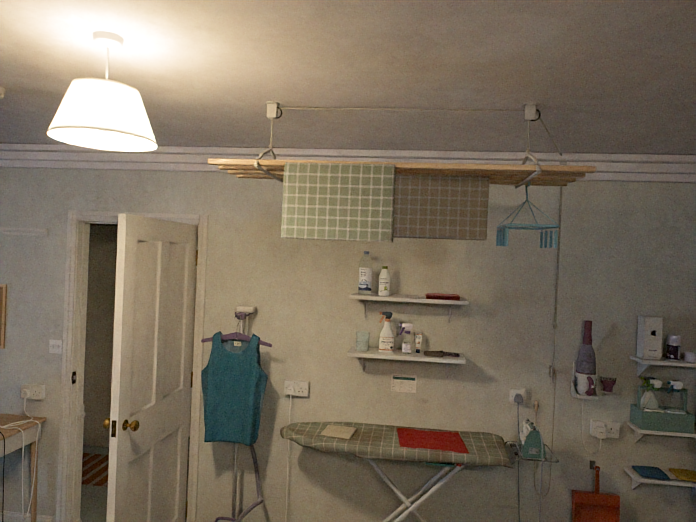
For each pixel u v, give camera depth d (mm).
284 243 3131
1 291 3355
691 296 2850
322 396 3105
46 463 3328
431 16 1332
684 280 2854
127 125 1462
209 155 3131
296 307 3123
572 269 2926
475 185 2073
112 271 4725
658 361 2722
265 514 3151
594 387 2822
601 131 2377
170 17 1402
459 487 3007
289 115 2331
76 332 3325
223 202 3178
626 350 2892
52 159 3264
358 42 1512
